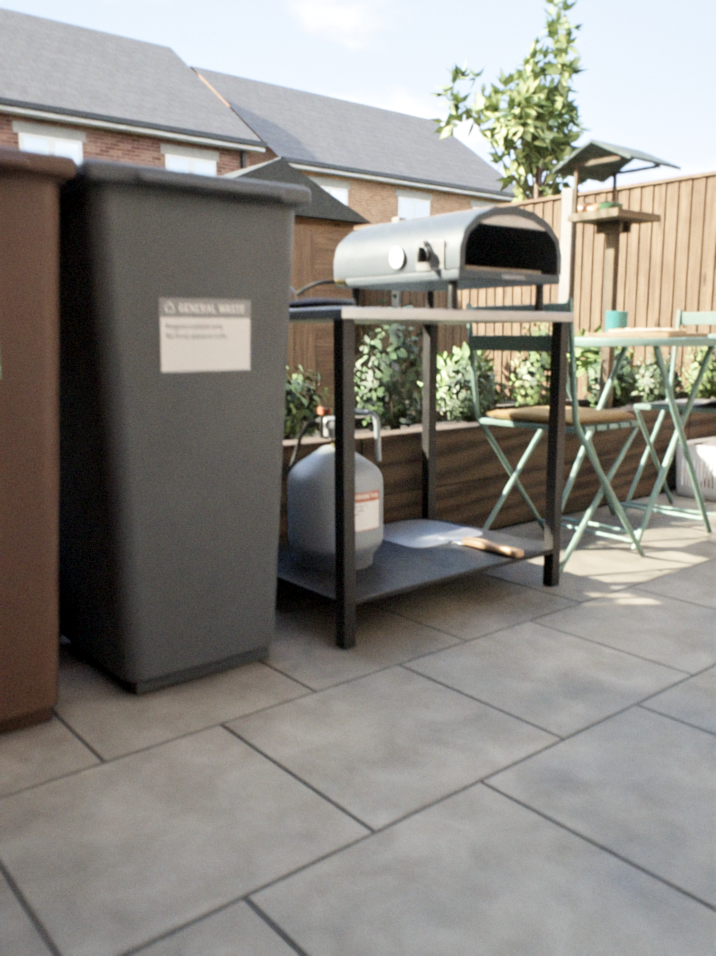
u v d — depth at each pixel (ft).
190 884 3.632
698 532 10.076
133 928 3.363
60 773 4.557
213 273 5.305
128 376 5.063
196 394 5.377
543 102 29.601
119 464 5.149
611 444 11.595
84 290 5.005
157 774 4.544
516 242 7.619
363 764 4.645
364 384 10.026
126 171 4.770
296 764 4.647
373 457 8.840
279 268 5.609
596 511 11.287
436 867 3.744
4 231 4.481
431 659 6.146
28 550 4.864
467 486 9.830
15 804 4.256
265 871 3.719
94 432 5.230
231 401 5.551
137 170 4.811
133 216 4.911
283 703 5.440
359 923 3.388
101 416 5.112
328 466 6.971
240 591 5.865
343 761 4.678
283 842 3.932
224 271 5.352
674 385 13.906
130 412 5.112
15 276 4.556
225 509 5.668
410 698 5.487
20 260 4.558
